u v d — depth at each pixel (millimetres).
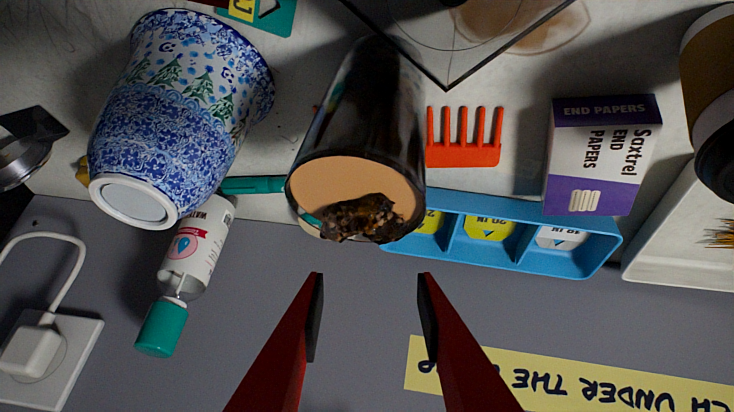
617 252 469
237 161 446
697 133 237
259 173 456
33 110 431
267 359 103
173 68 298
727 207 388
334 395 413
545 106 339
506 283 472
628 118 307
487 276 477
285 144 416
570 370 420
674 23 277
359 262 490
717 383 411
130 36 346
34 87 407
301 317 121
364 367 427
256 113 356
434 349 120
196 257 431
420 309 141
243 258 496
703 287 447
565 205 376
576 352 430
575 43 297
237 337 446
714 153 221
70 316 453
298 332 114
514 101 340
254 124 393
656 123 300
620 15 278
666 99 319
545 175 367
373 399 410
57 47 366
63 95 410
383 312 457
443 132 371
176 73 297
